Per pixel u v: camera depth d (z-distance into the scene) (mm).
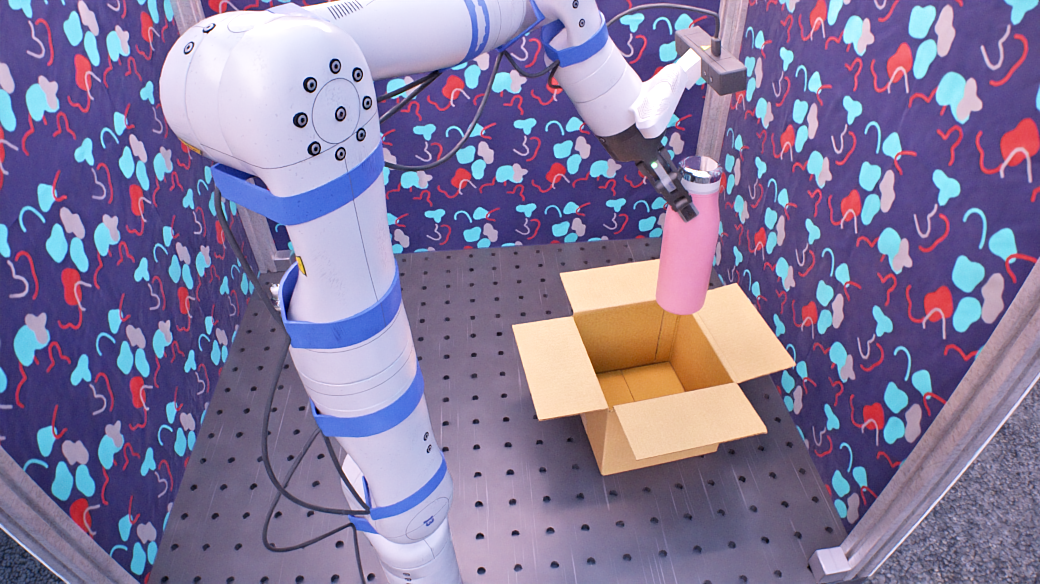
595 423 894
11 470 506
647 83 601
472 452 951
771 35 952
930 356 633
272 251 1325
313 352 390
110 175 771
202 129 293
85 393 689
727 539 819
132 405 792
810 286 899
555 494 888
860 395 777
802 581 762
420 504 537
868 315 752
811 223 884
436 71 464
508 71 1118
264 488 899
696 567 789
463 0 412
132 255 821
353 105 306
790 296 966
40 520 536
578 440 964
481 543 828
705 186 696
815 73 832
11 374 563
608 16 1062
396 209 1298
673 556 803
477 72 1114
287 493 433
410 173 1243
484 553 816
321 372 402
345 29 376
